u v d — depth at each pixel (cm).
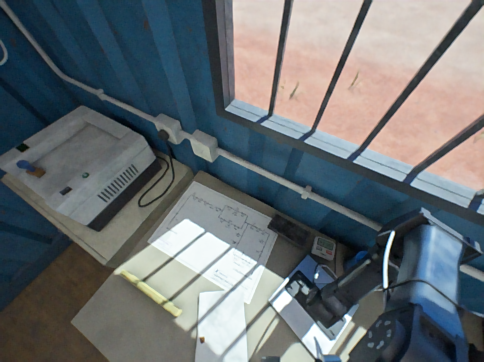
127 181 76.9
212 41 37.8
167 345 55.9
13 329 116.4
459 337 19.5
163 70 52.3
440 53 26.1
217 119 55.9
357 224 64.6
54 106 103.4
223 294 60.3
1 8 72.7
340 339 56.9
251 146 58.1
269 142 57.1
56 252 136.2
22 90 90.6
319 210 63.6
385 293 27.1
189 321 58.9
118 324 58.3
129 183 78.4
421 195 39.2
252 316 59.7
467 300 58.3
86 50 64.7
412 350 17.7
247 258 68.5
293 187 57.0
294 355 54.9
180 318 59.3
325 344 55.2
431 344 18.7
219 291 62.9
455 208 37.4
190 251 69.6
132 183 79.8
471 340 57.1
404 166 41.1
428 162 37.4
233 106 55.5
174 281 64.6
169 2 41.0
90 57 66.6
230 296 60.0
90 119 79.1
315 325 57.5
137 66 56.9
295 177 57.2
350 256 64.3
